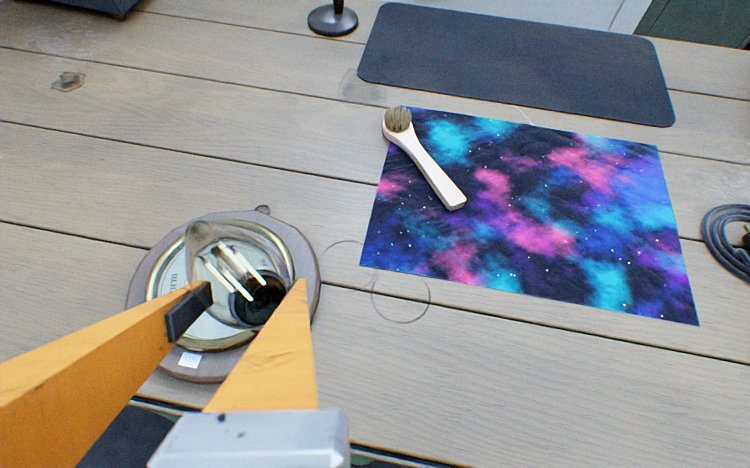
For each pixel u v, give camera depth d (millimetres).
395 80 626
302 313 122
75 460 93
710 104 626
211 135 553
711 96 637
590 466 355
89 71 616
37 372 88
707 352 414
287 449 57
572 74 650
